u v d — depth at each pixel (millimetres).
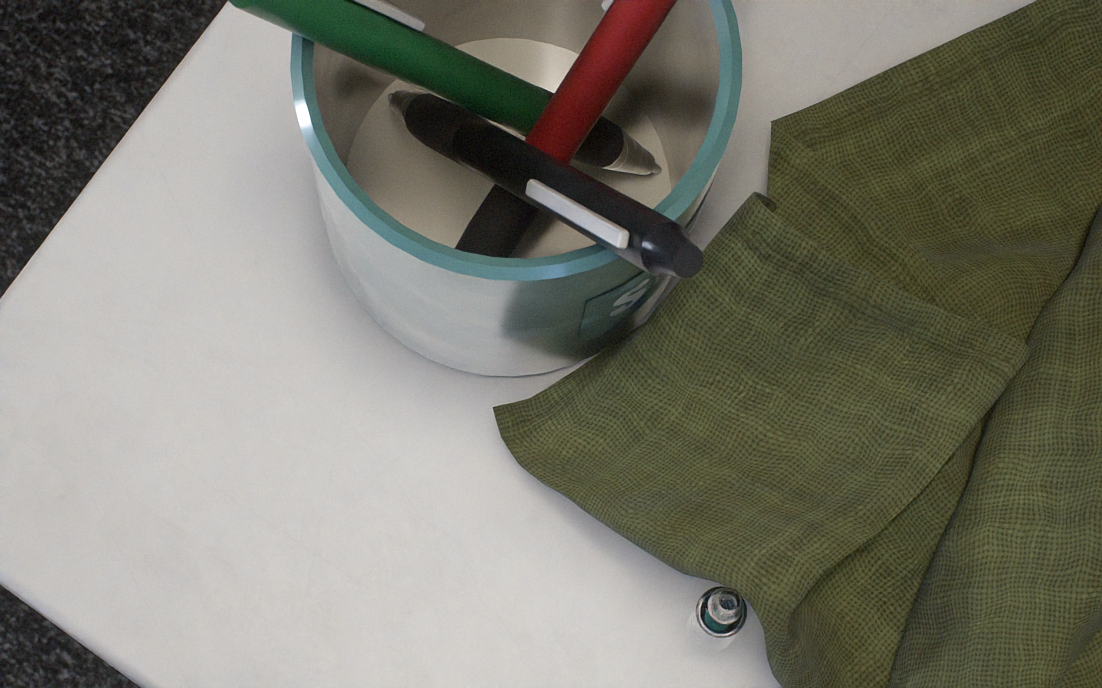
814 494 519
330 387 553
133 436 549
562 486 533
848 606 539
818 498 518
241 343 554
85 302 555
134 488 547
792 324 529
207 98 565
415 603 544
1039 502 512
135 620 541
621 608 545
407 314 517
